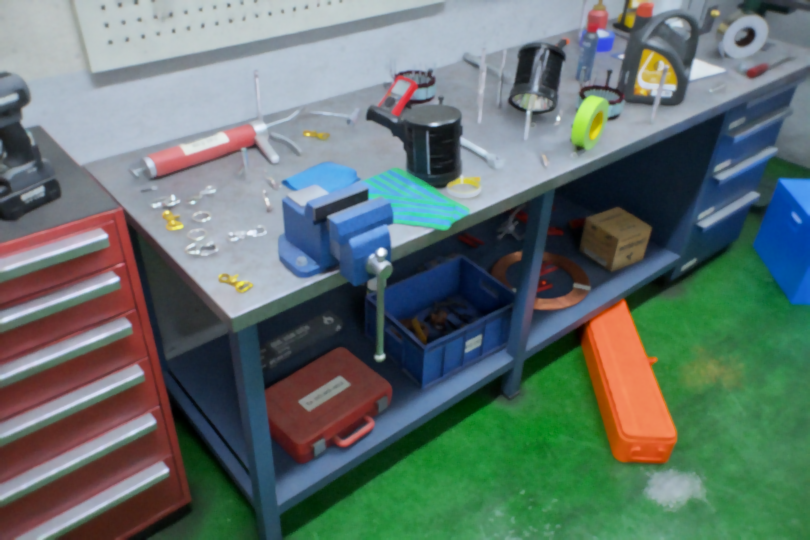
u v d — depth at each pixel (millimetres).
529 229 1928
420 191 1651
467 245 2705
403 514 1930
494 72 2288
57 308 1312
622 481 2041
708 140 2428
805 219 2683
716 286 2831
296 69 1995
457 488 2004
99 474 1617
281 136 1815
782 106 2620
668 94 2094
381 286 1296
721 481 2053
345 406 1900
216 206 1576
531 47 1950
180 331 2174
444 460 2083
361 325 2300
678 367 2439
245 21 1792
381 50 2161
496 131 1943
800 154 3702
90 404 1464
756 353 2510
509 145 1872
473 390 2114
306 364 2144
